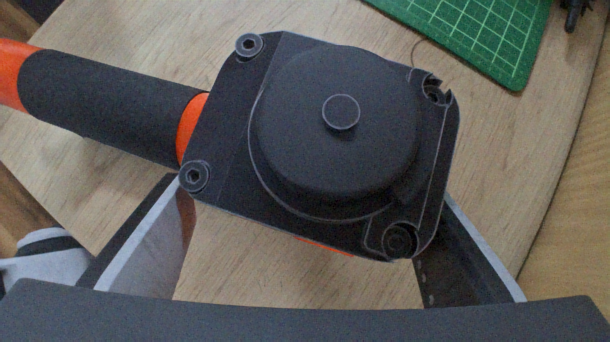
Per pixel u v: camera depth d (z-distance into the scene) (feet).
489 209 0.953
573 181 0.921
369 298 0.883
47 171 0.908
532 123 1.024
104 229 0.884
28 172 0.904
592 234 0.722
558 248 0.822
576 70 1.087
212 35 1.030
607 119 0.896
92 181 0.911
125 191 0.911
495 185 0.970
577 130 1.042
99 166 0.922
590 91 1.074
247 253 0.893
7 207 3.648
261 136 0.239
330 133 0.238
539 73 1.069
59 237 1.779
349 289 0.886
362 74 0.249
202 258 0.884
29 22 4.245
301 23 1.054
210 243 0.894
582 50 1.111
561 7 1.142
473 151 0.990
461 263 0.234
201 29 1.033
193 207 0.361
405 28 1.071
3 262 1.362
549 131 1.022
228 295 0.866
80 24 1.022
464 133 1.001
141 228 0.245
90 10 1.036
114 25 1.025
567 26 1.031
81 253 1.821
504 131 1.011
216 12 1.050
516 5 1.113
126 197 0.907
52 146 0.926
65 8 1.035
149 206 0.275
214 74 1.001
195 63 1.006
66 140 0.933
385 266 0.904
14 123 0.934
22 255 1.569
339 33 1.053
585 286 0.648
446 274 0.255
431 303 0.275
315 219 0.269
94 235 0.878
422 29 1.057
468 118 1.013
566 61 1.092
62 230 1.794
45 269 1.565
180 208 0.319
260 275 0.883
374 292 0.887
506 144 1.001
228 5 1.057
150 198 0.288
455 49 1.048
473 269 0.222
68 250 1.727
